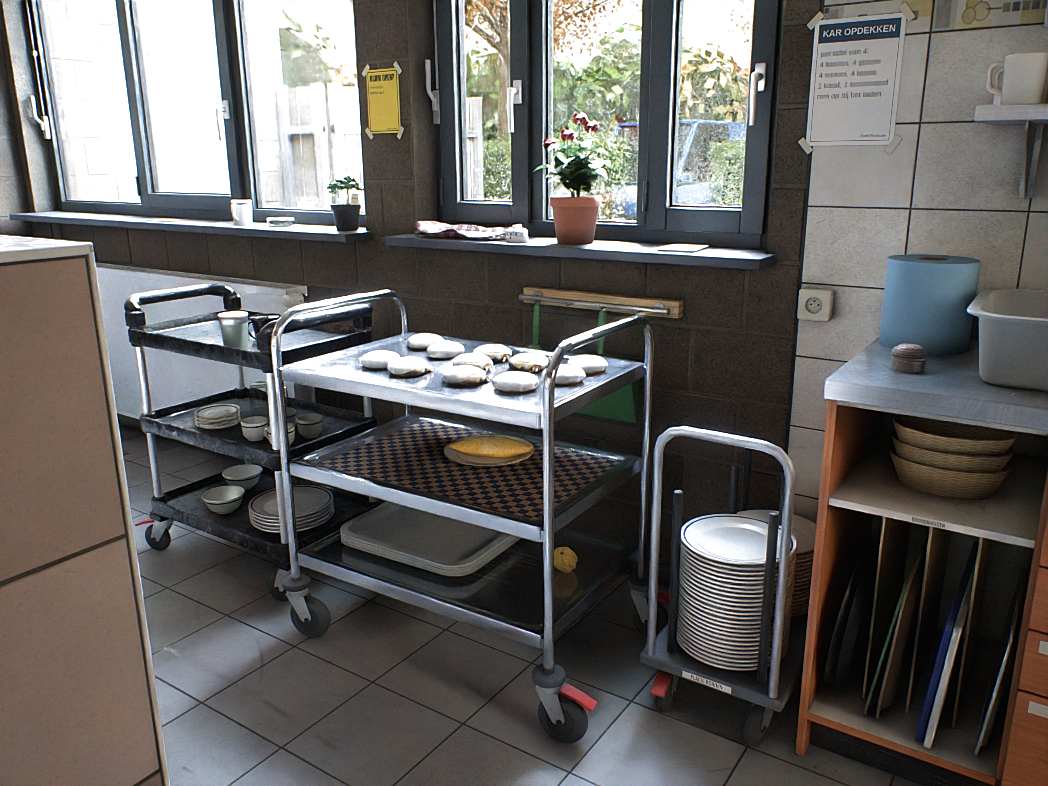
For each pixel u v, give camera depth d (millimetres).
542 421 1762
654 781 1827
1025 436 1973
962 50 1895
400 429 2534
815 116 2101
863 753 1869
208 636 2397
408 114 2829
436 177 2973
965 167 1943
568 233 2512
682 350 2454
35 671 693
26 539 671
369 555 2315
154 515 2857
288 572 2514
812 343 2234
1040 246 1895
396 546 2262
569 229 2506
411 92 2806
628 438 2625
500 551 2286
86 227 4112
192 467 3724
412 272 2978
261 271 3442
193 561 2848
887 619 2042
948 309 1806
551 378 1734
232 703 2100
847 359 2192
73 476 696
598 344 2469
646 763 1881
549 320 2695
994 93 1696
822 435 2275
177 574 2758
